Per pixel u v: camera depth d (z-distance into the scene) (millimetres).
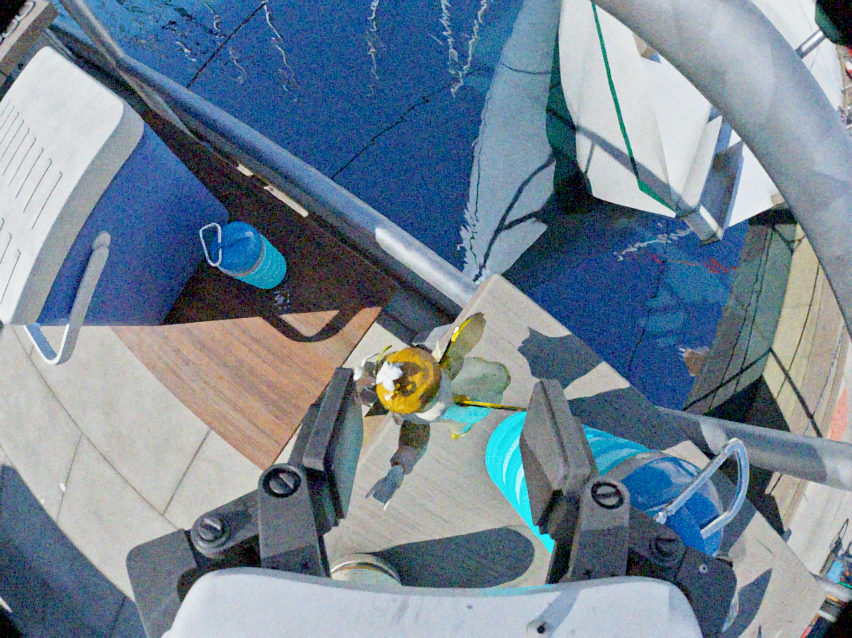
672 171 728
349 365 1079
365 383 115
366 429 880
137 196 351
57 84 240
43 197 237
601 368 296
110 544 931
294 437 1050
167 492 987
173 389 598
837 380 1352
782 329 2114
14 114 228
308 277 637
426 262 539
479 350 286
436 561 273
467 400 118
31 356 928
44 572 838
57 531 887
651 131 772
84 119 247
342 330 639
